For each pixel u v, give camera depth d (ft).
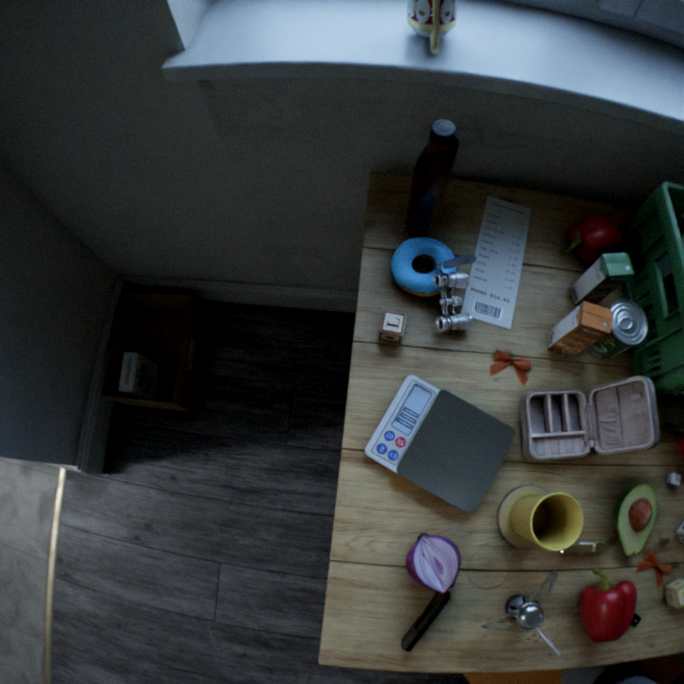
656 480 1.900
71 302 3.749
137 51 1.772
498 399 2.059
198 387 4.616
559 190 2.500
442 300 2.089
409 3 1.583
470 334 2.156
